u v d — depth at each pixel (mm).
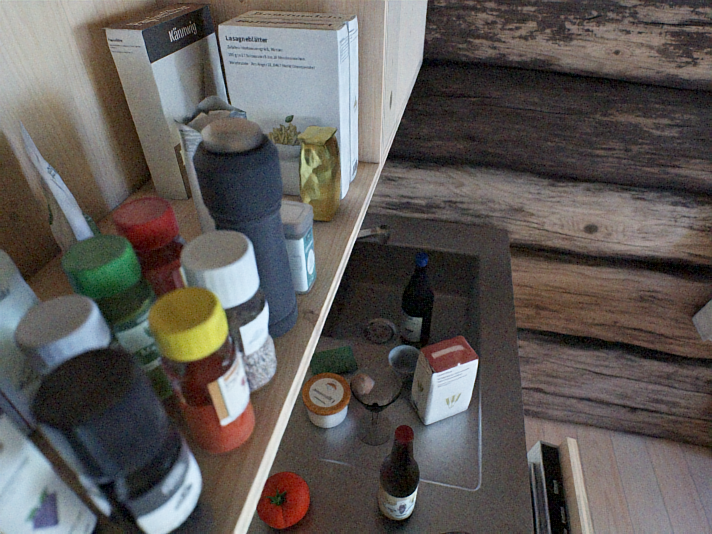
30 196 420
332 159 464
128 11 511
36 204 428
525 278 1472
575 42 1046
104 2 476
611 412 1773
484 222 1402
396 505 671
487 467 799
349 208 533
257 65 464
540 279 1464
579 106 1140
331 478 783
